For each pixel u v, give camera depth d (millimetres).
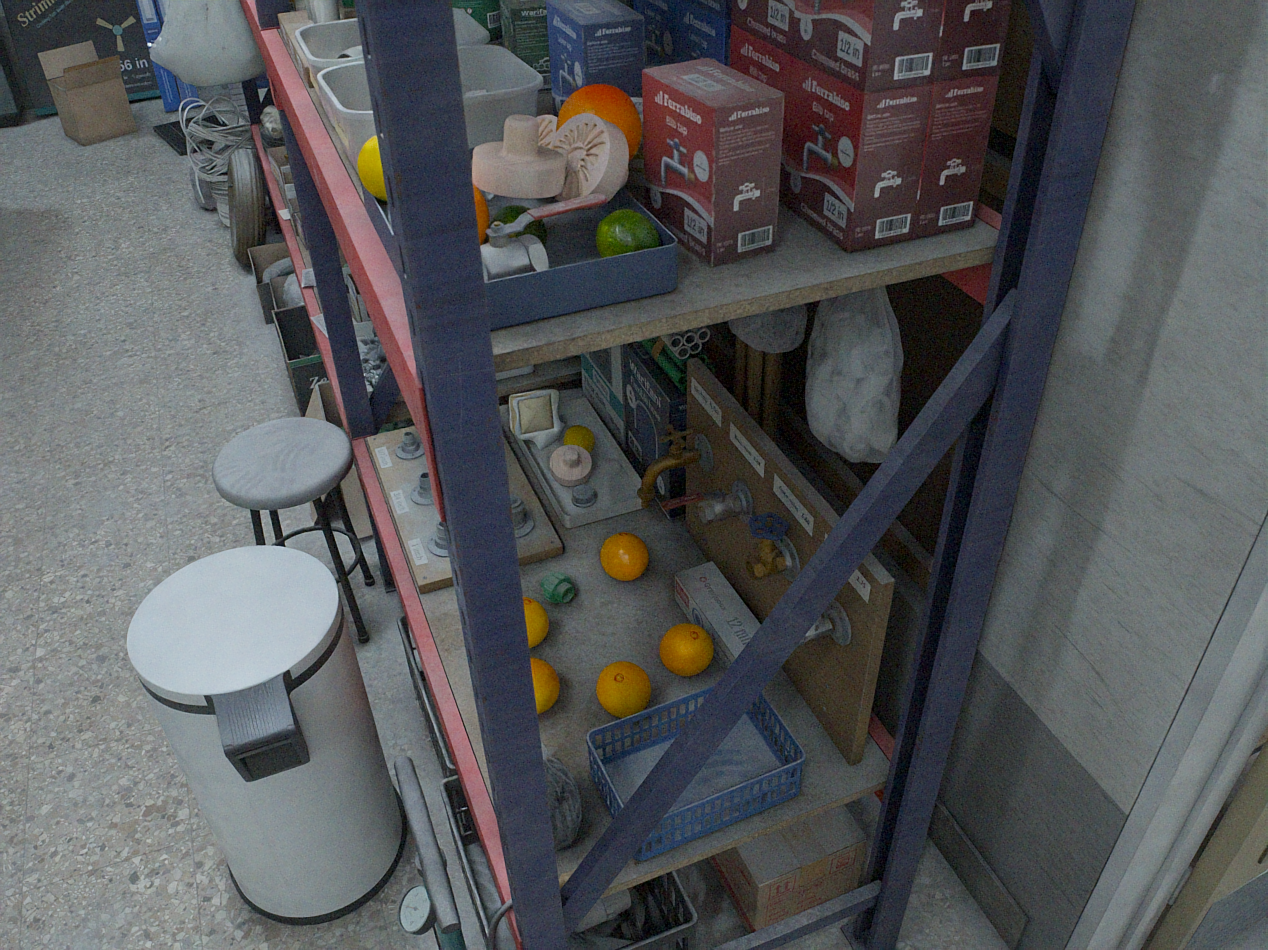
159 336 3361
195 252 3863
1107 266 1138
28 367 3228
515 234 893
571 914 1260
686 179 922
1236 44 918
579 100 943
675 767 1165
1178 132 1004
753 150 885
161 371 3186
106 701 2139
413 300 711
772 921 1684
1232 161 955
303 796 1558
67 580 2438
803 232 988
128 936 1725
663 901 1717
